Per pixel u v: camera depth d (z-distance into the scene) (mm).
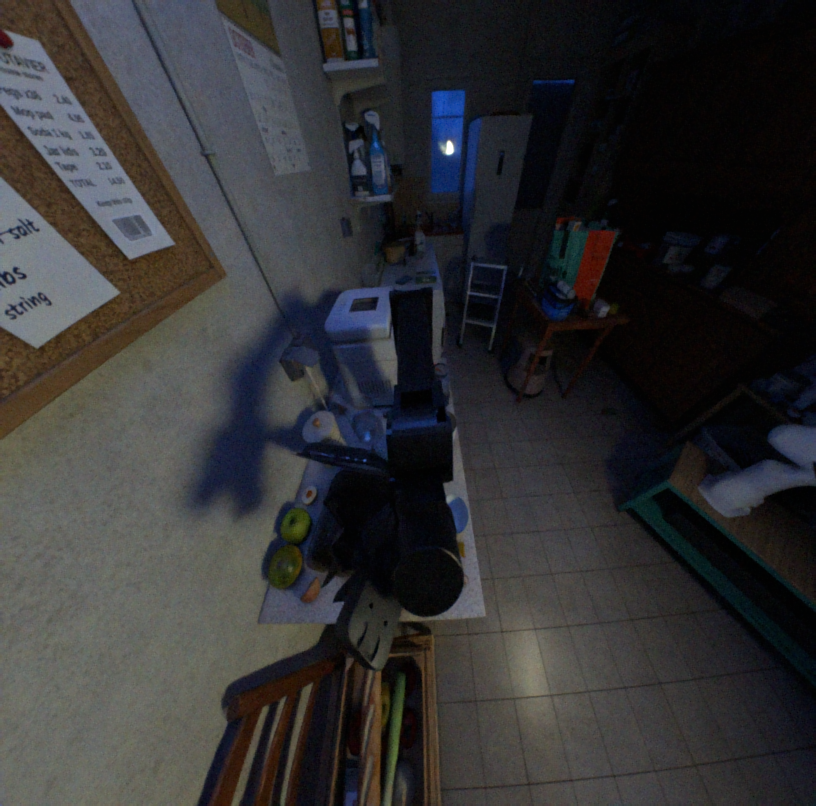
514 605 1076
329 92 922
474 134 2120
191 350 330
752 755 741
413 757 547
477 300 2581
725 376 1221
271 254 529
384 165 1096
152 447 275
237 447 414
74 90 201
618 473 1470
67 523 200
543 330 1449
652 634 971
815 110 893
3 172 162
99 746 210
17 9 166
